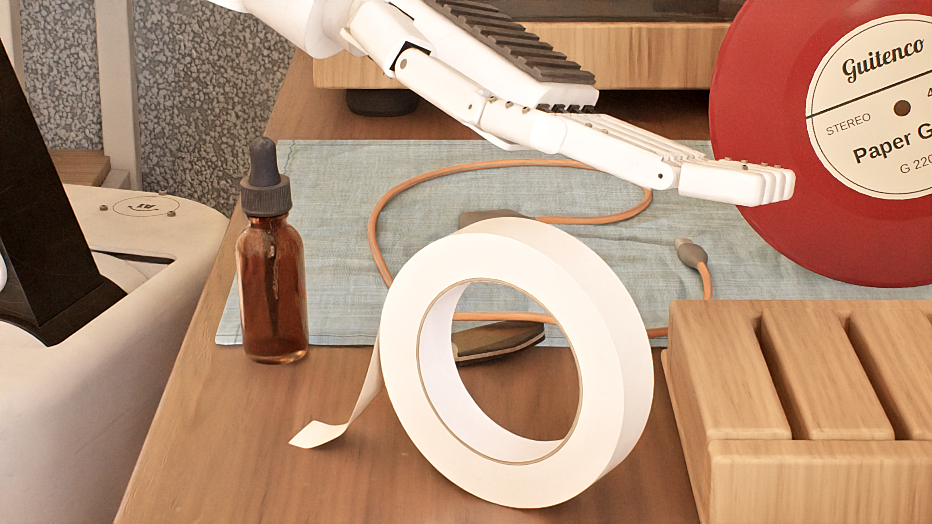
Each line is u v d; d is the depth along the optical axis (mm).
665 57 1159
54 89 2494
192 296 1434
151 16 2460
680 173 692
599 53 1159
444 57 716
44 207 1391
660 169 694
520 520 679
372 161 1097
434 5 720
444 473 700
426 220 995
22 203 1368
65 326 1367
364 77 1164
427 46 683
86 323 1385
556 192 1041
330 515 683
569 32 1155
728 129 877
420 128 1168
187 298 1427
